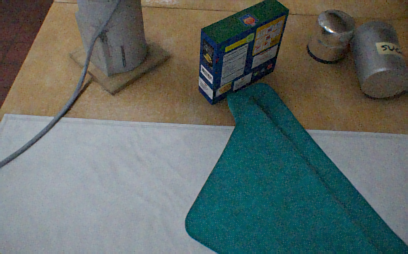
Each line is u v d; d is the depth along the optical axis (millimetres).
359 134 549
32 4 2153
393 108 583
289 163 502
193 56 647
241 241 442
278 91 600
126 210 466
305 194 476
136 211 465
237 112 557
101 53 563
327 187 476
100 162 508
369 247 432
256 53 555
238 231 450
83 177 493
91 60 616
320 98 593
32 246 435
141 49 603
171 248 438
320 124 560
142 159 512
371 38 590
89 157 512
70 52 633
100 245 438
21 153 513
